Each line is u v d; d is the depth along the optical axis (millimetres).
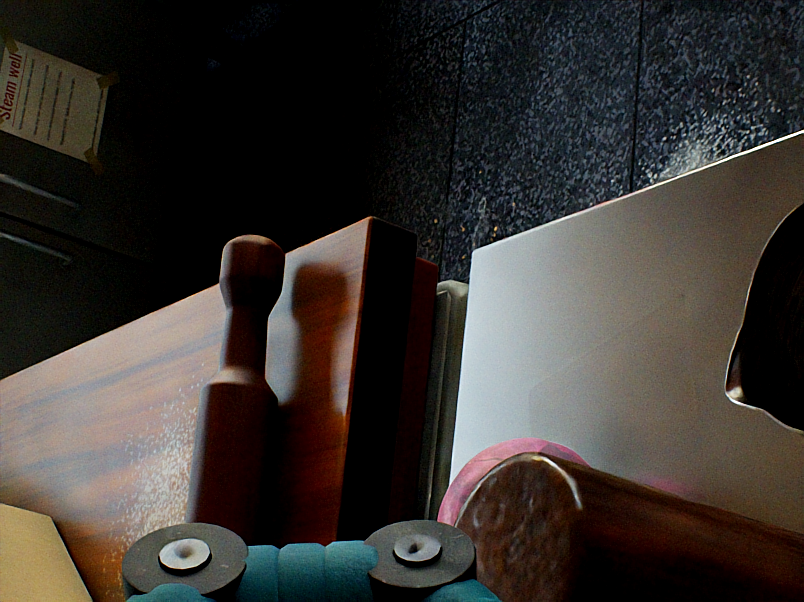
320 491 859
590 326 723
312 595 164
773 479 608
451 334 924
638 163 2027
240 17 3143
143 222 2790
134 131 2809
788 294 541
